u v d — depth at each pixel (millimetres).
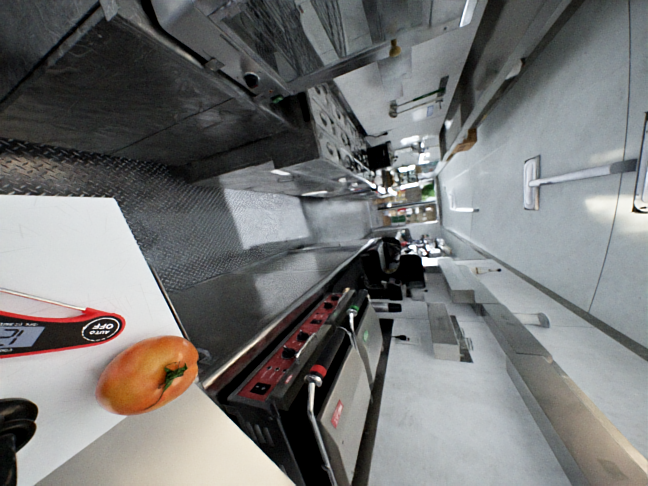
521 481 482
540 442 551
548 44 1104
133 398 170
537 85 1262
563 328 978
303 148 948
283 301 822
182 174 1239
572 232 1171
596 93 922
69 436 174
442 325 990
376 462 557
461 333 1043
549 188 1335
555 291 1313
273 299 860
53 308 174
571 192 1156
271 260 1944
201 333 649
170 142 903
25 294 157
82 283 191
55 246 179
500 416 629
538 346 774
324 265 1432
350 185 1904
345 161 1325
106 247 208
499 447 552
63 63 460
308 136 923
